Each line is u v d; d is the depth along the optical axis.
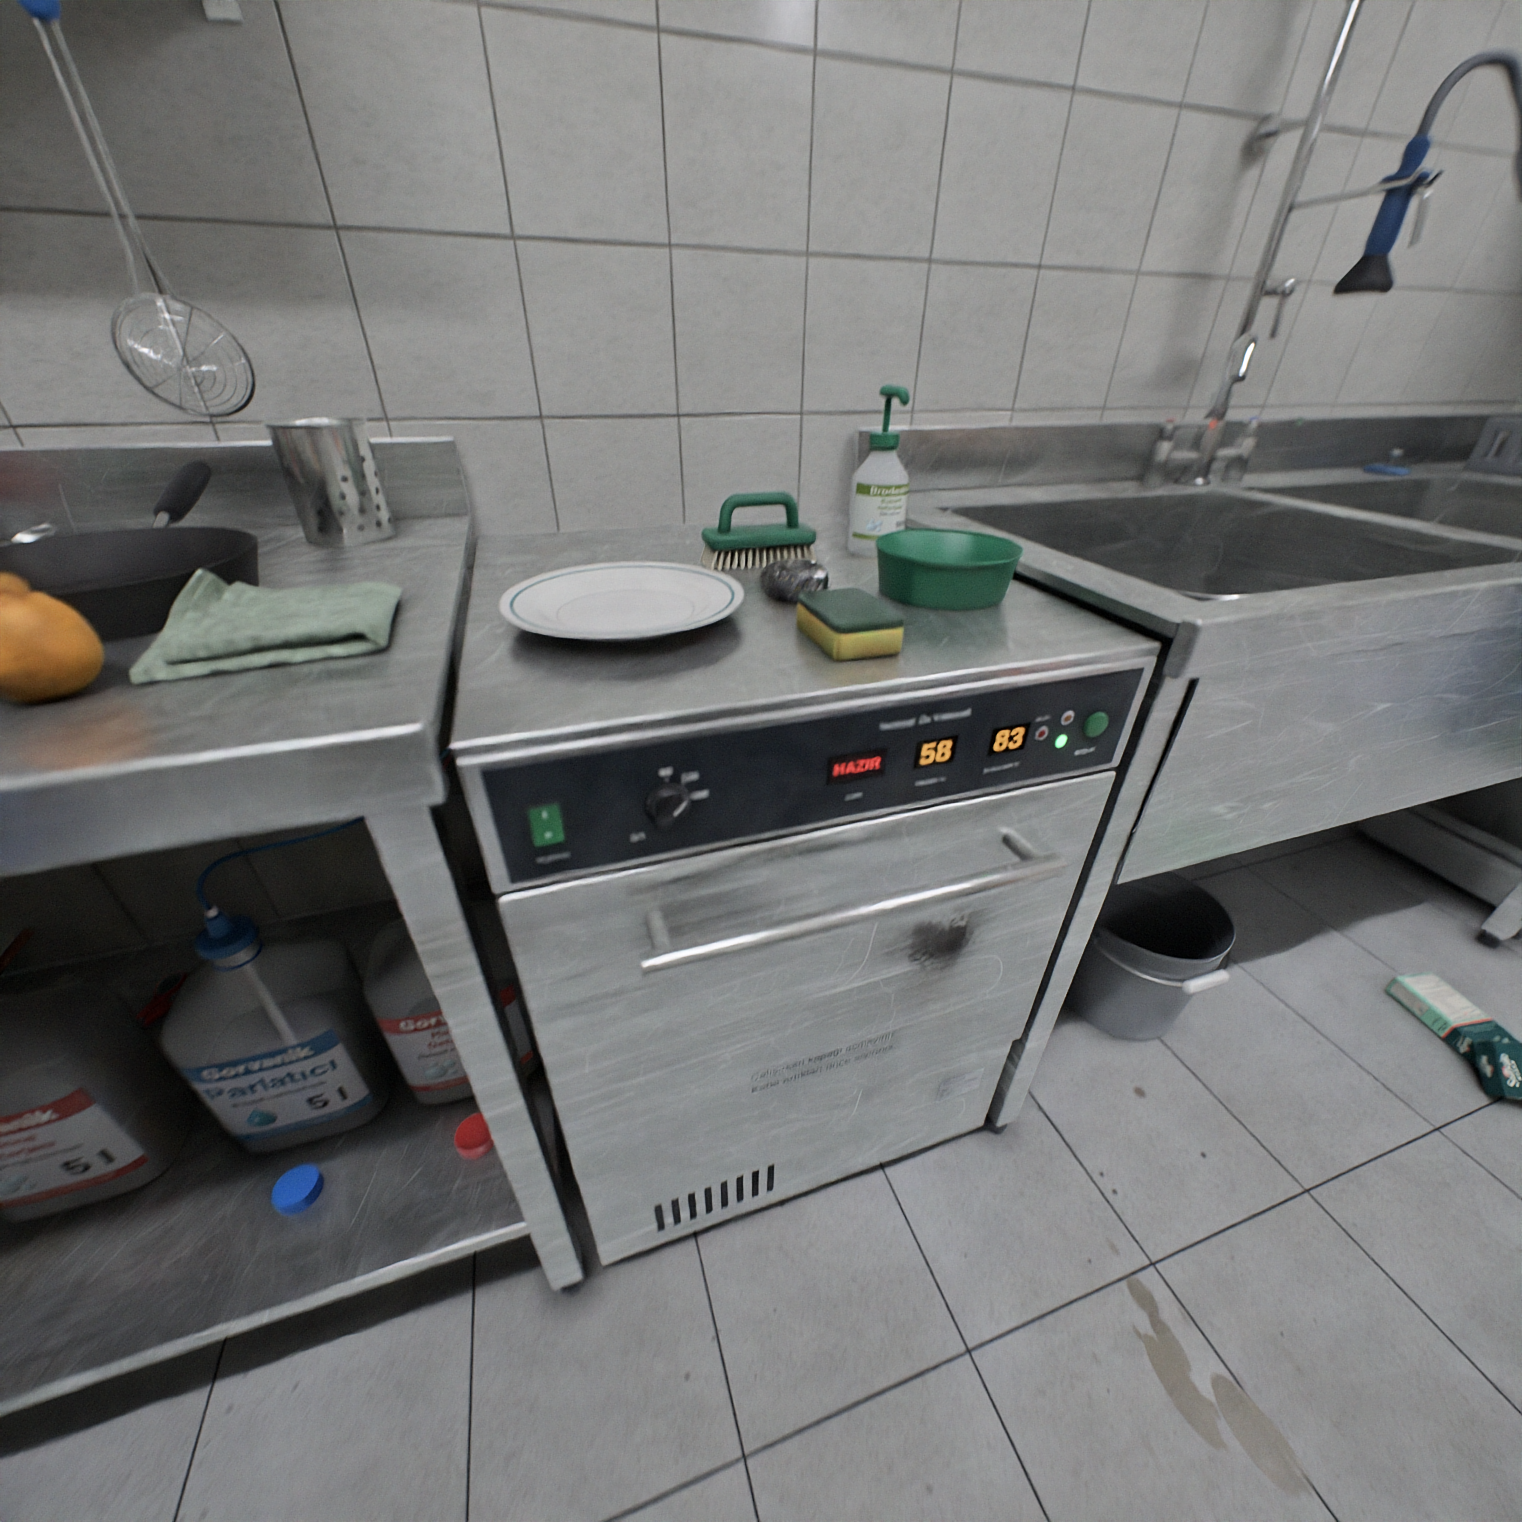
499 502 0.964
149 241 0.723
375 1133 0.840
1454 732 0.843
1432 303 1.308
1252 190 1.080
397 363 0.845
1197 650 0.570
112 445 0.783
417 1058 0.813
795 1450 0.758
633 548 0.863
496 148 0.772
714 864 0.546
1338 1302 0.881
